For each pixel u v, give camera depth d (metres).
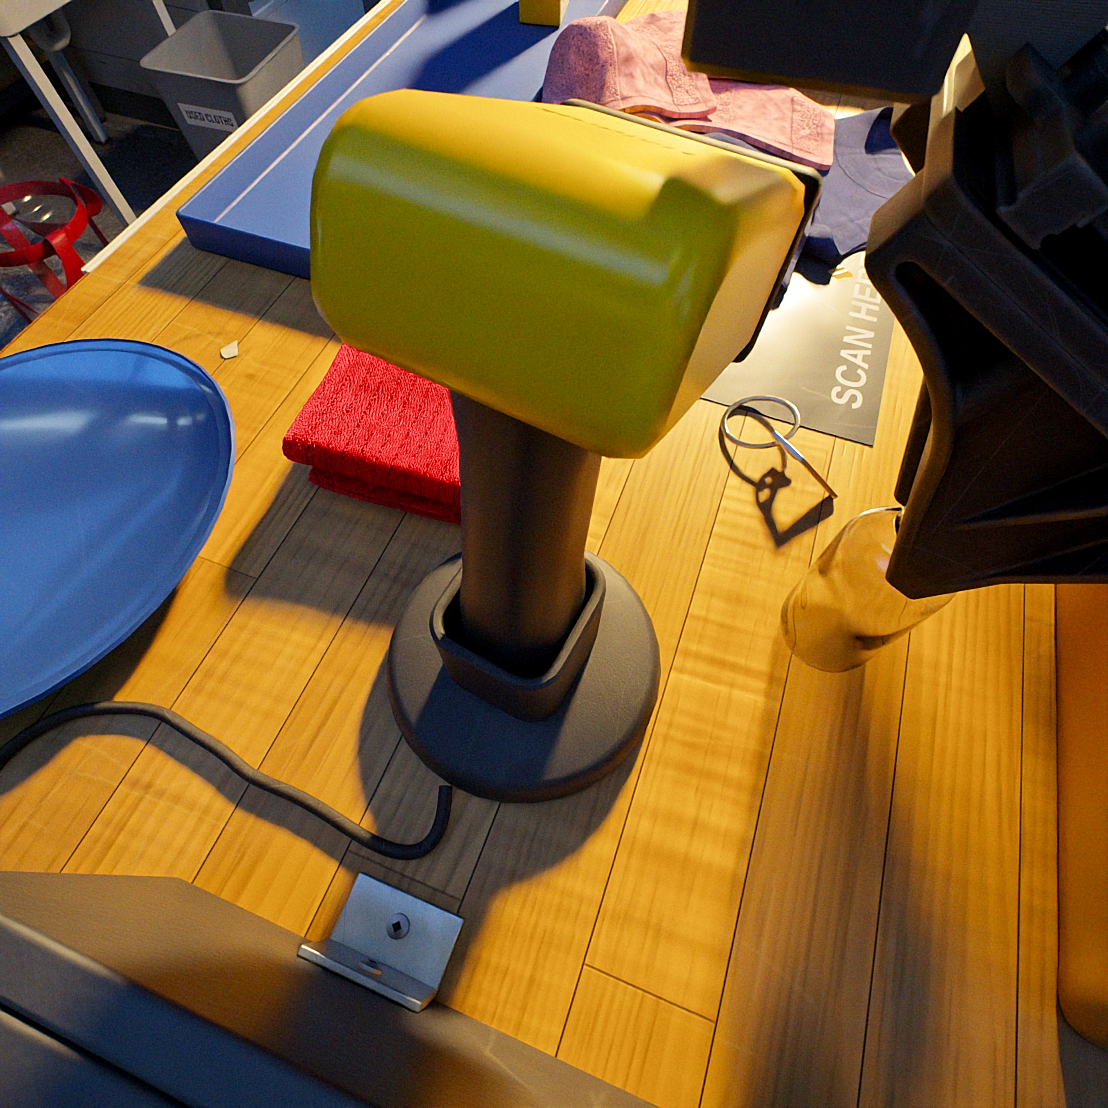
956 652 0.258
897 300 0.107
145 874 0.218
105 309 0.352
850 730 0.243
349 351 0.290
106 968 0.118
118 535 0.278
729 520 0.288
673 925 0.211
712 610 0.267
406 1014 0.170
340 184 0.092
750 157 0.142
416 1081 0.127
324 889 0.216
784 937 0.210
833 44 0.069
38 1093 0.109
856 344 0.342
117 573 0.269
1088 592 0.251
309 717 0.244
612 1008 0.200
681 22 0.477
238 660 0.255
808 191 0.140
